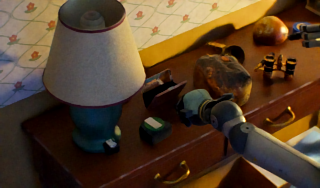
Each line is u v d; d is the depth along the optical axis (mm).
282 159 1818
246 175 2836
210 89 2210
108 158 2066
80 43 1855
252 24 2569
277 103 2283
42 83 2159
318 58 2428
